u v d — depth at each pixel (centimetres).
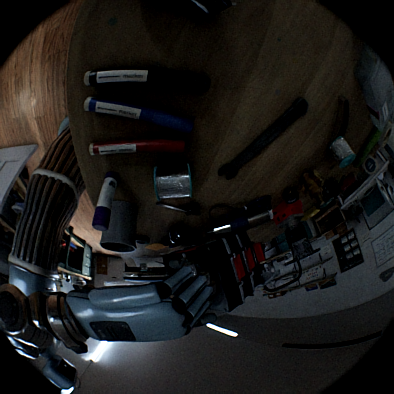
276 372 45.8
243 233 42.8
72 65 6.5
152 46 8.1
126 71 8.9
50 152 41.6
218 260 31.3
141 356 119.6
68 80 7.8
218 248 33.2
